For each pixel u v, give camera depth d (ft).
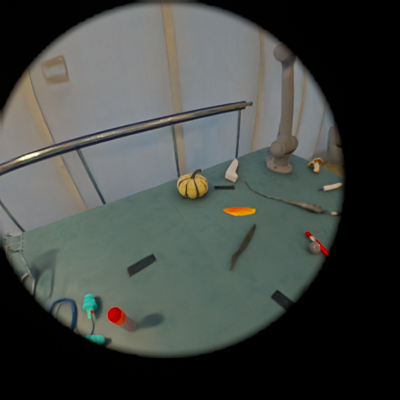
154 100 2.225
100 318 0.916
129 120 2.222
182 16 1.792
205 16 1.883
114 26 1.594
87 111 1.949
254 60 2.518
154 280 1.120
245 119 3.076
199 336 0.786
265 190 1.784
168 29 1.823
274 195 1.691
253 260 1.134
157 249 1.341
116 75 1.886
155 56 1.946
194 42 2.032
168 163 2.832
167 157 2.764
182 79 2.232
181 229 1.488
